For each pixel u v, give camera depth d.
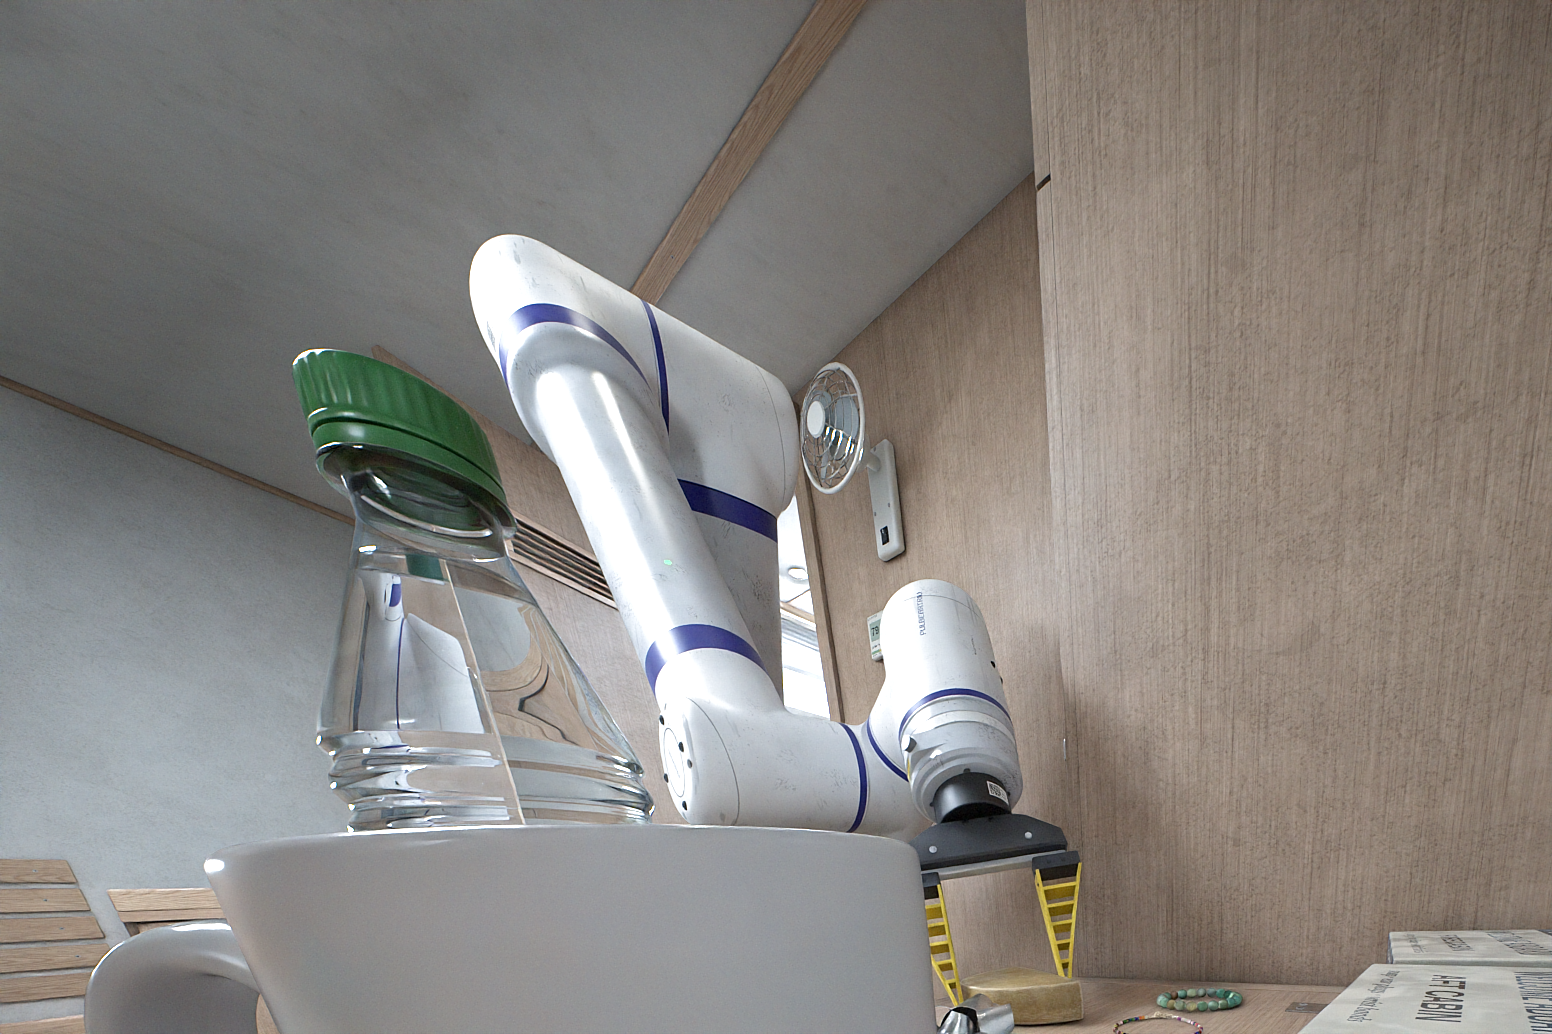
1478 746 0.375
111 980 0.074
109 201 0.792
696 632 0.451
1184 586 0.447
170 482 1.188
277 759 1.328
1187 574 0.444
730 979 0.063
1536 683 0.353
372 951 0.052
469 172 0.785
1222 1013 0.389
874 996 0.079
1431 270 0.333
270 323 0.961
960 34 0.688
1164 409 0.424
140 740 1.162
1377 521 0.374
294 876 0.051
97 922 1.120
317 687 1.383
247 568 1.282
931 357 0.977
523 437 1.217
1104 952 0.572
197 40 0.656
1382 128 0.329
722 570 0.699
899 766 0.503
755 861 0.063
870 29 0.679
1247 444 0.402
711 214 0.844
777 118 0.746
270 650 1.315
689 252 0.890
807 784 0.469
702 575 0.480
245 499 1.277
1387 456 0.363
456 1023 0.054
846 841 0.073
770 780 0.449
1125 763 0.510
